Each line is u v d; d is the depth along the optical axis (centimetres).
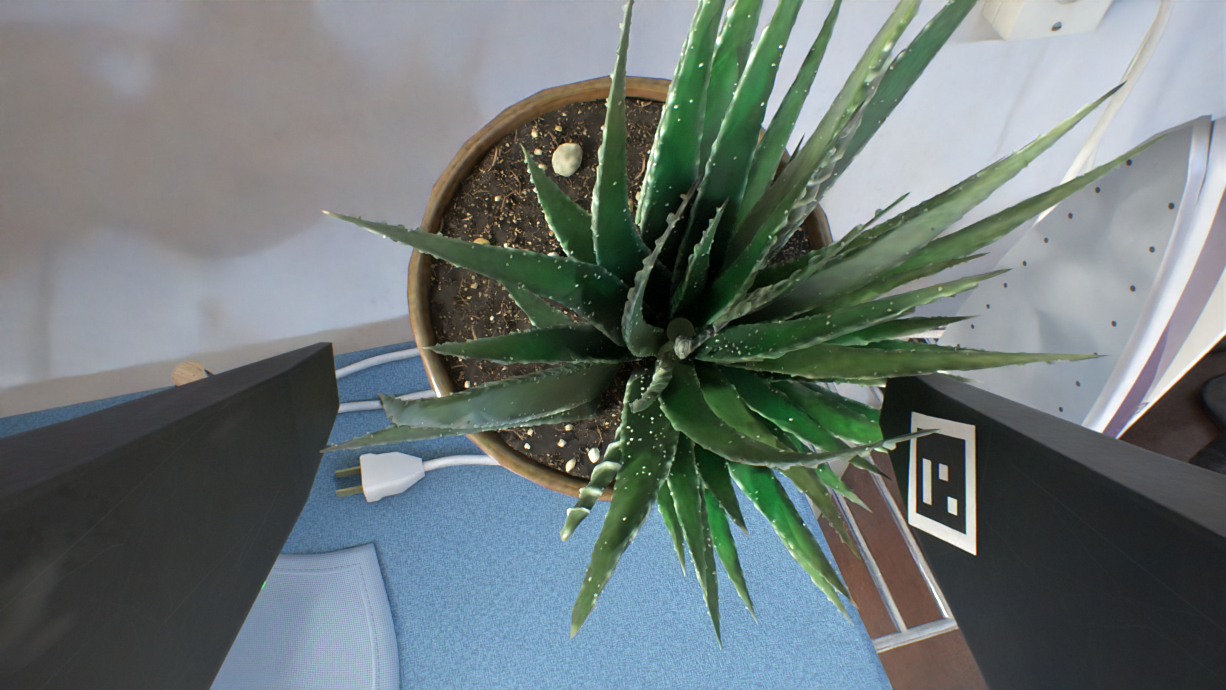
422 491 46.3
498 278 10.0
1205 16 58.1
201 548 7.9
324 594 42.3
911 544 47.4
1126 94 46.2
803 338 9.9
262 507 9.0
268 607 41.7
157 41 39.4
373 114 46.2
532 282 10.7
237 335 57.3
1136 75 45.2
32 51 38.0
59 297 50.2
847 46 51.6
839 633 42.2
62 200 44.9
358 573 43.1
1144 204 33.6
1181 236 32.6
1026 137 63.7
